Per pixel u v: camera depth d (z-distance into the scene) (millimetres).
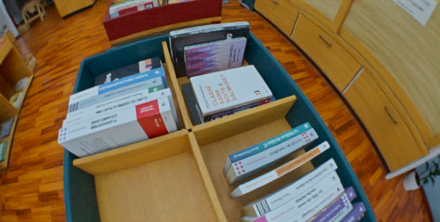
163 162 349
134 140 288
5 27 1827
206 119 380
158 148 306
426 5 408
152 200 298
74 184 221
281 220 200
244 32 443
